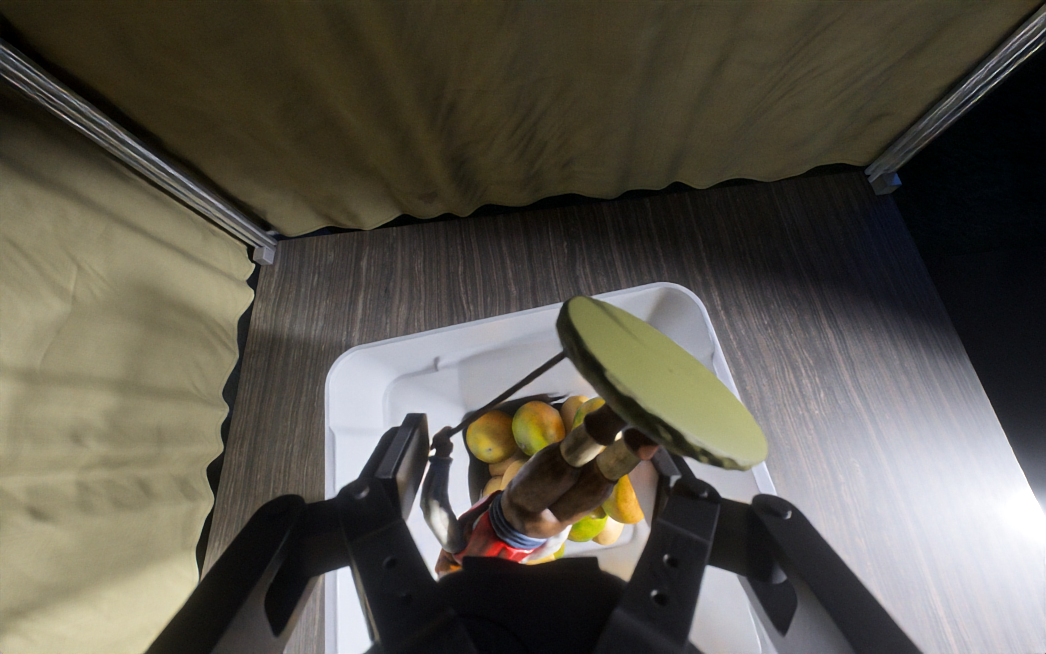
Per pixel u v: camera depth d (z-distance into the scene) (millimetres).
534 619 70
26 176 454
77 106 487
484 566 81
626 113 566
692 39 486
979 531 519
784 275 669
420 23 451
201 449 641
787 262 676
